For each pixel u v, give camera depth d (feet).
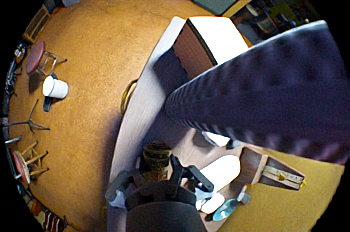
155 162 0.564
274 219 0.468
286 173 0.535
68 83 2.395
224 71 0.204
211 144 0.846
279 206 0.529
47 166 1.927
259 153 0.788
